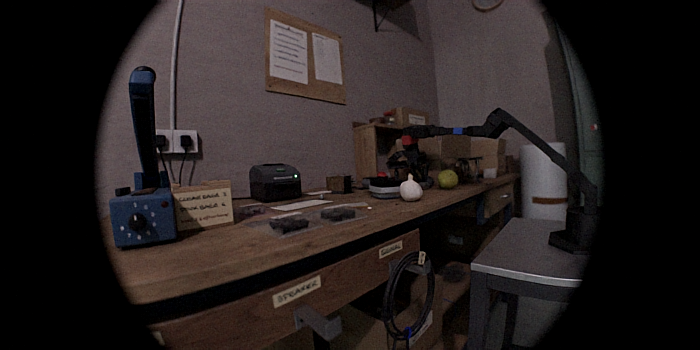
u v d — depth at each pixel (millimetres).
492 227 1476
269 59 1075
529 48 1629
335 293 363
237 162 977
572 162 1479
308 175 1222
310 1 1257
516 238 566
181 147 800
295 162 1171
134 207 272
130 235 266
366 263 414
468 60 2026
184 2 810
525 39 1640
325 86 1305
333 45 1354
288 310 305
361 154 1397
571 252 413
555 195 1340
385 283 1094
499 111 593
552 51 1497
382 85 1680
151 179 570
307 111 1230
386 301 373
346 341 761
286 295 304
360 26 1542
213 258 248
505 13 1723
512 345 749
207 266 225
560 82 1490
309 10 1252
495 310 1279
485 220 954
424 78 2121
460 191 705
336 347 807
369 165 1352
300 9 1210
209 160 900
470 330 457
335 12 1387
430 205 535
